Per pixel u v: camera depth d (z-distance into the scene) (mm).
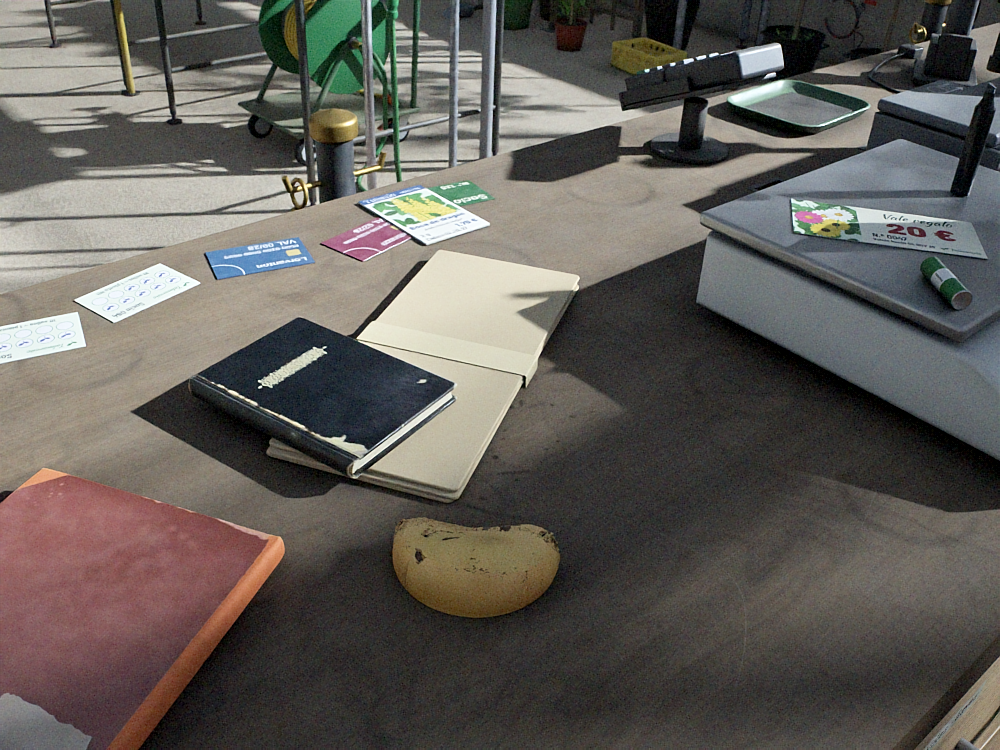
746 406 686
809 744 453
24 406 652
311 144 2945
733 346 754
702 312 797
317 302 786
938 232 722
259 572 511
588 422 663
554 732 454
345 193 1123
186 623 475
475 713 462
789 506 597
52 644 460
